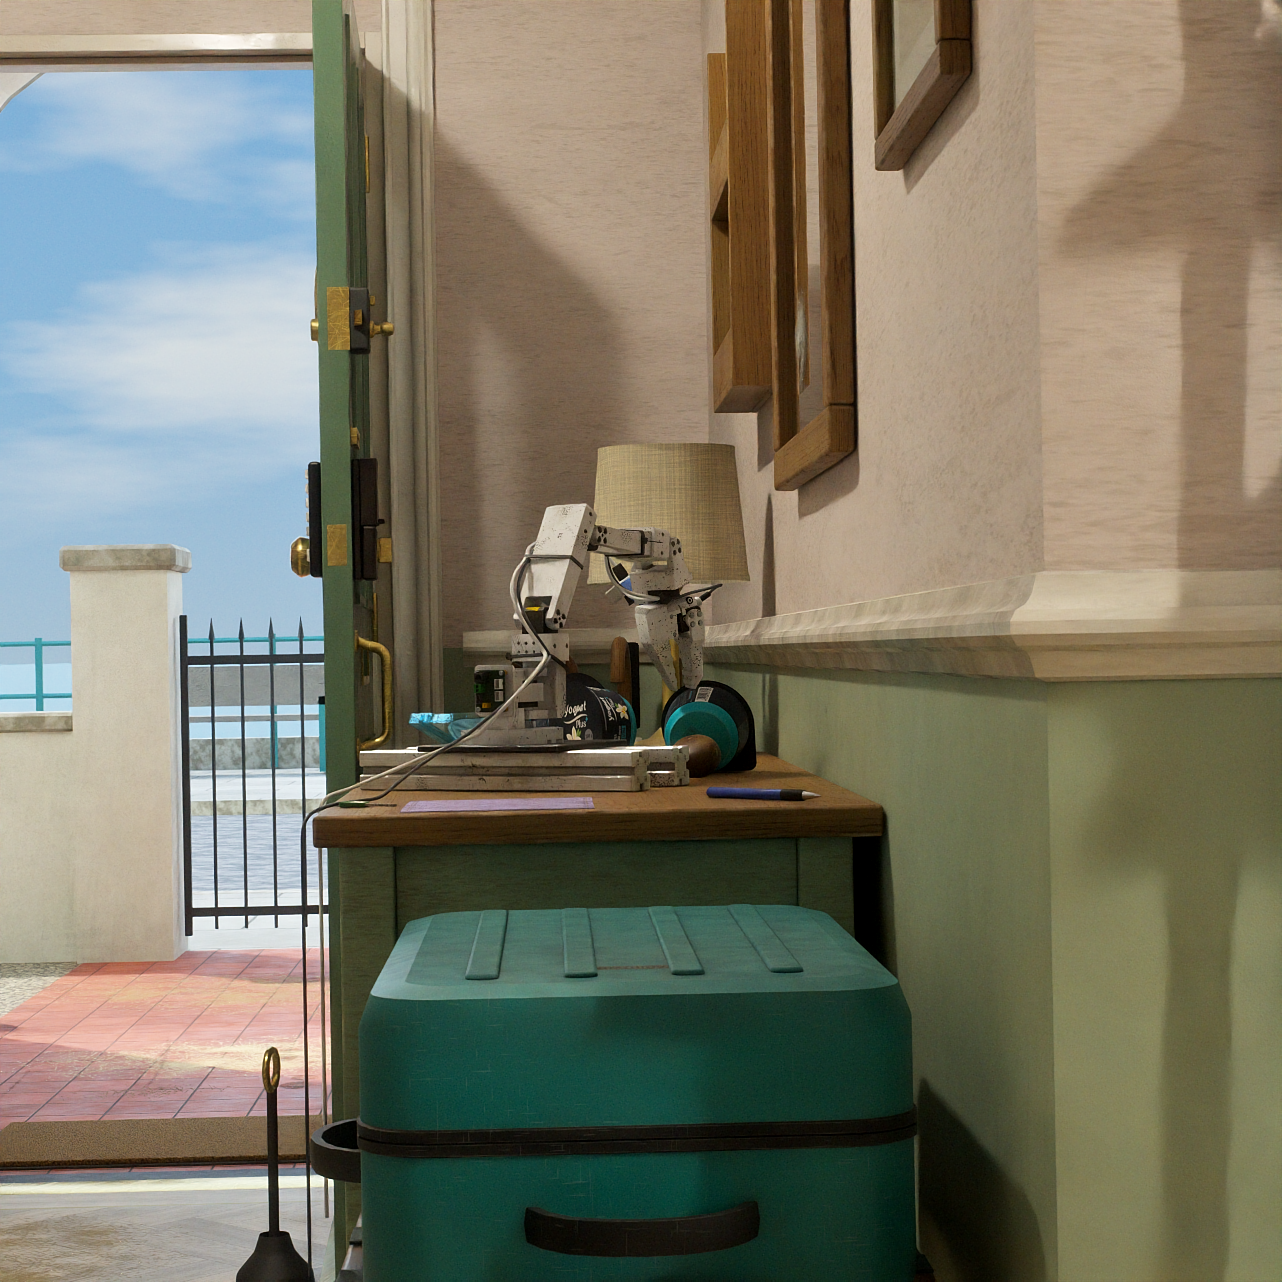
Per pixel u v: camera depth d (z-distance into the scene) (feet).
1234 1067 5.122
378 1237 5.526
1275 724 5.129
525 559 9.058
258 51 15.517
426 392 15.405
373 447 15.474
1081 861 5.114
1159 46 5.129
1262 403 5.132
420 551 15.403
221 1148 16.412
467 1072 5.478
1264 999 5.125
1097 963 5.114
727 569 11.077
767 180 10.664
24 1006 23.739
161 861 27.122
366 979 7.600
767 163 10.665
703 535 11.022
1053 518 5.116
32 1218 14.677
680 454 11.028
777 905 7.183
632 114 15.543
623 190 15.539
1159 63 5.129
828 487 9.005
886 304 7.395
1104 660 5.082
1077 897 5.113
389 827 7.536
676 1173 5.493
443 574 15.487
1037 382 5.152
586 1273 5.485
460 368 15.498
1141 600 5.076
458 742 8.606
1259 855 5.127
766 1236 5.498
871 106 7.647
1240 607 5.055
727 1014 5.509
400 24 15.459
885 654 7.230
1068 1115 5.110
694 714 9.565
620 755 8.496
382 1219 5.517
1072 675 5.089
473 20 15.513
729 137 10.660
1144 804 5.119
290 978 25.421
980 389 5.827
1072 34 5.123
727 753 9.583
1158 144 5.128
